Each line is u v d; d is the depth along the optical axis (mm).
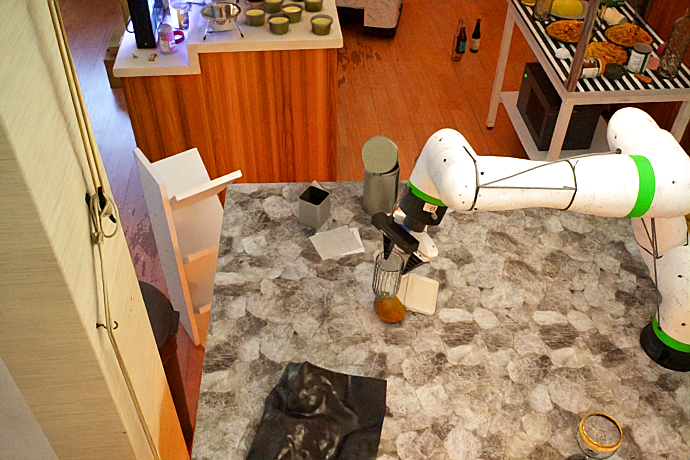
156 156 3090
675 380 1638
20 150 909
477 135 3850
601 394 1606
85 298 1153
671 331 1607
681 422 1553
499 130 3891
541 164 1257
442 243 1984
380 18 4551
